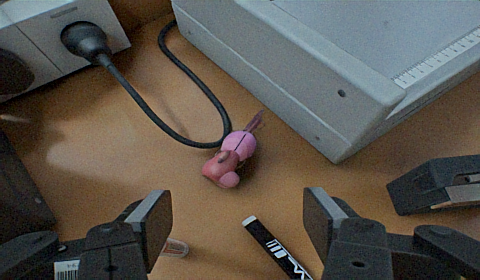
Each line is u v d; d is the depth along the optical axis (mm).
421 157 293
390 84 181
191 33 342
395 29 259
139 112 327
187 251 251
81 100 337
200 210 272
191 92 338
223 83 343
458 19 263
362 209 269
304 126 278
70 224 269
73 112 329
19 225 226
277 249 240
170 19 399
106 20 311
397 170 287
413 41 251
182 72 353
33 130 319
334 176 285
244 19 233
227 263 250
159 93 339
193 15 303
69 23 291
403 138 303
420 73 234
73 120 324
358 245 69
